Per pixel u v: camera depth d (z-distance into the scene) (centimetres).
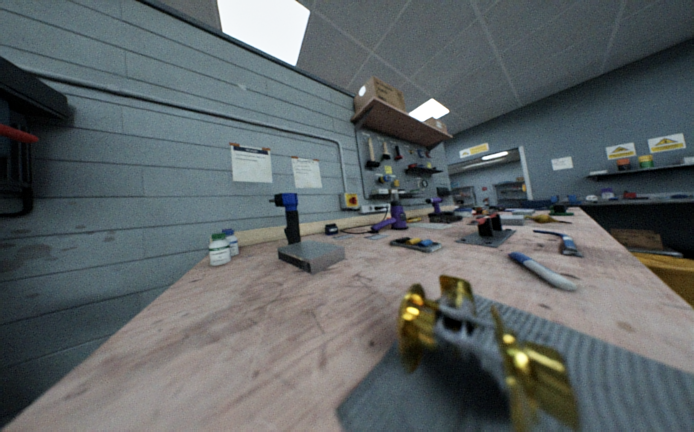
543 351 7.0
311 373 10.4
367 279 23.0
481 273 22.3
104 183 40.5
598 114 177.9
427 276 22.6
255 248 49.4
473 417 7.7
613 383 8.6
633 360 9.6
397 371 10.0
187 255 47.7
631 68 160.7
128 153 43.3
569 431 7.0
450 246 36.4
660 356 9.8
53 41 38.6
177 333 14.9
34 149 35.5
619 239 153.4
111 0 44.8
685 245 147.3
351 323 14.6
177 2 91.8
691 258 144.0
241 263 35.1
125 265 40.9
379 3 99.0
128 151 43.4
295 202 44.6
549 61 151.9
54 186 36.4
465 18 110.5
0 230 32.4
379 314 15.5
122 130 43.3
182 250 47.2
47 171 36.1
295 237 44.5
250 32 109.1
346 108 93.3
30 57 36.5
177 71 51.2
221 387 9.9
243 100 61.5
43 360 33.5
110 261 39.7
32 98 31.2
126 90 43.1
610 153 173.8
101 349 13.6
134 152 44.0
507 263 25.0
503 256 28.0
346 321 14.9
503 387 8.8
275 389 9.6
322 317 15.6
